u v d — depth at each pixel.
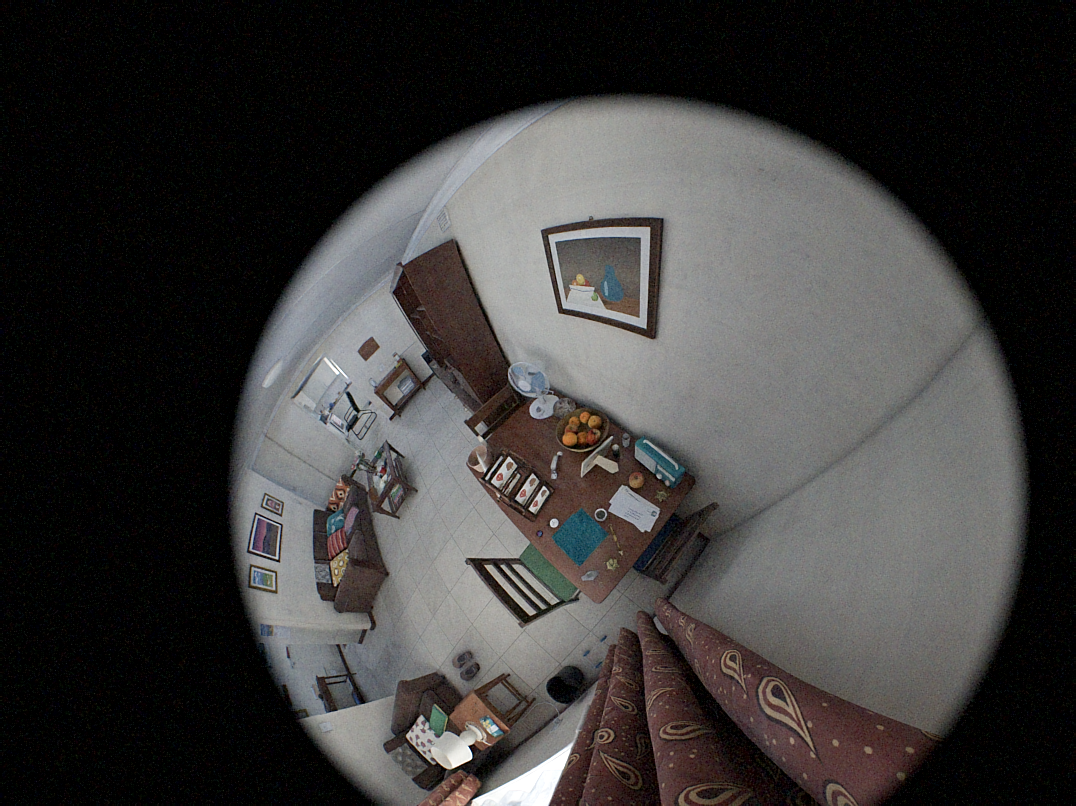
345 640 0.781
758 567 0.626
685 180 0.122
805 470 0.595
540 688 1.256
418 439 2.231
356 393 2.556
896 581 0.135
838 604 0.228
